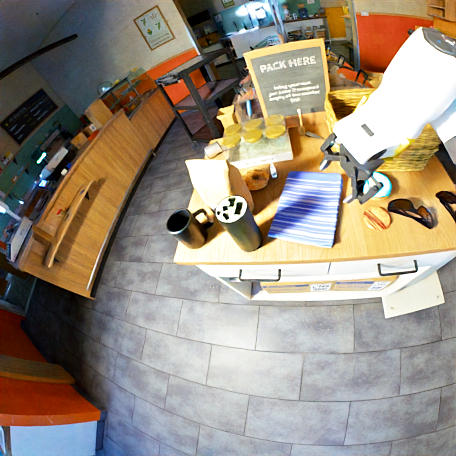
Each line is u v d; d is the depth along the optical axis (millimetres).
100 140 1919
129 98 3109
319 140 650
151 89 2854
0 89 1562
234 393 975
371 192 298
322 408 768
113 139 2102
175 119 3442
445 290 799
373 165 260
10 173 2138
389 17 1276
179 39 2166
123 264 1886
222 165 429
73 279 1561
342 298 988
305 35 4147
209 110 3158
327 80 540
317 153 620
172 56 2417
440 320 733
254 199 607
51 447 488
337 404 751
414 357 708
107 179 2047
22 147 2301
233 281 904
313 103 631
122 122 2217
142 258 1830
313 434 689
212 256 552
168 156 2714
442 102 114
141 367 1240
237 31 4311
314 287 967
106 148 2012
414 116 151
